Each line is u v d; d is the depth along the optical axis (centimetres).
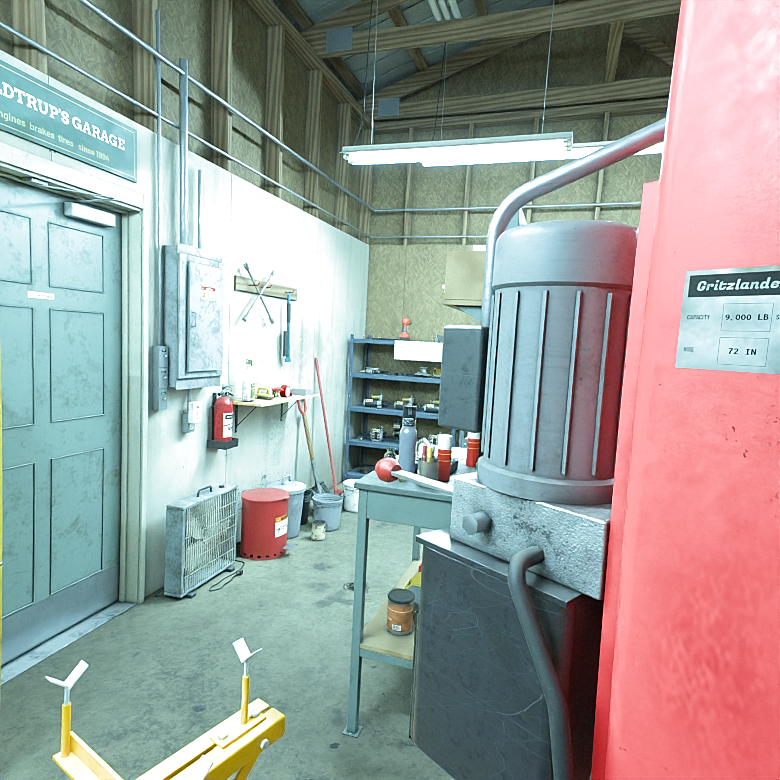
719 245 41.1
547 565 55.4
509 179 535.3
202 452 333.3
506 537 59.1
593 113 497.6
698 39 42.0
